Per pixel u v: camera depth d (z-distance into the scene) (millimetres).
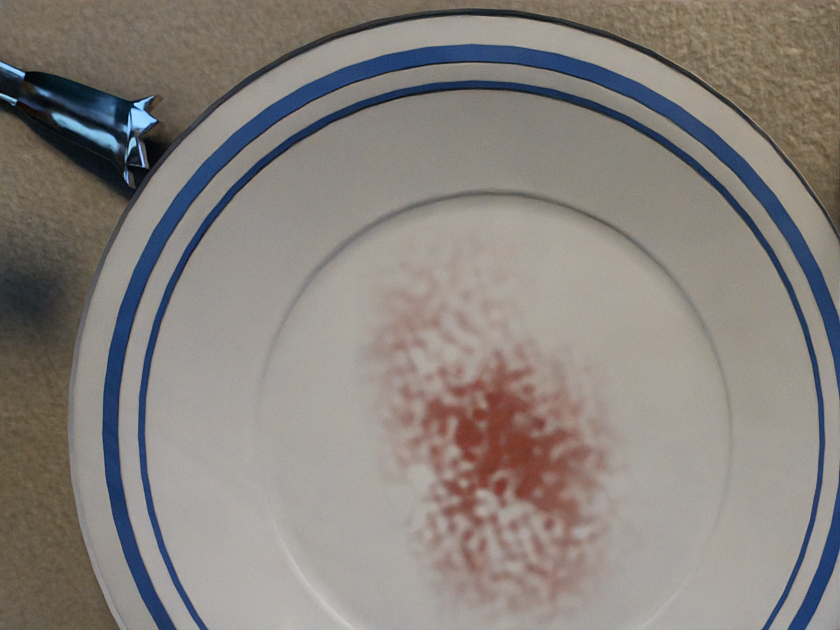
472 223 220
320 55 212
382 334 224
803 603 202
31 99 234
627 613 219
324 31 228
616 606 219
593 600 220
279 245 222
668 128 203
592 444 218
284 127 214
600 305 217
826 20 213
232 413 227
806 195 199
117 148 228
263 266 223
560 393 219
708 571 214
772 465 208
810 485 203
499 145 214
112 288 220
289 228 221
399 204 221
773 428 208
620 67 203
